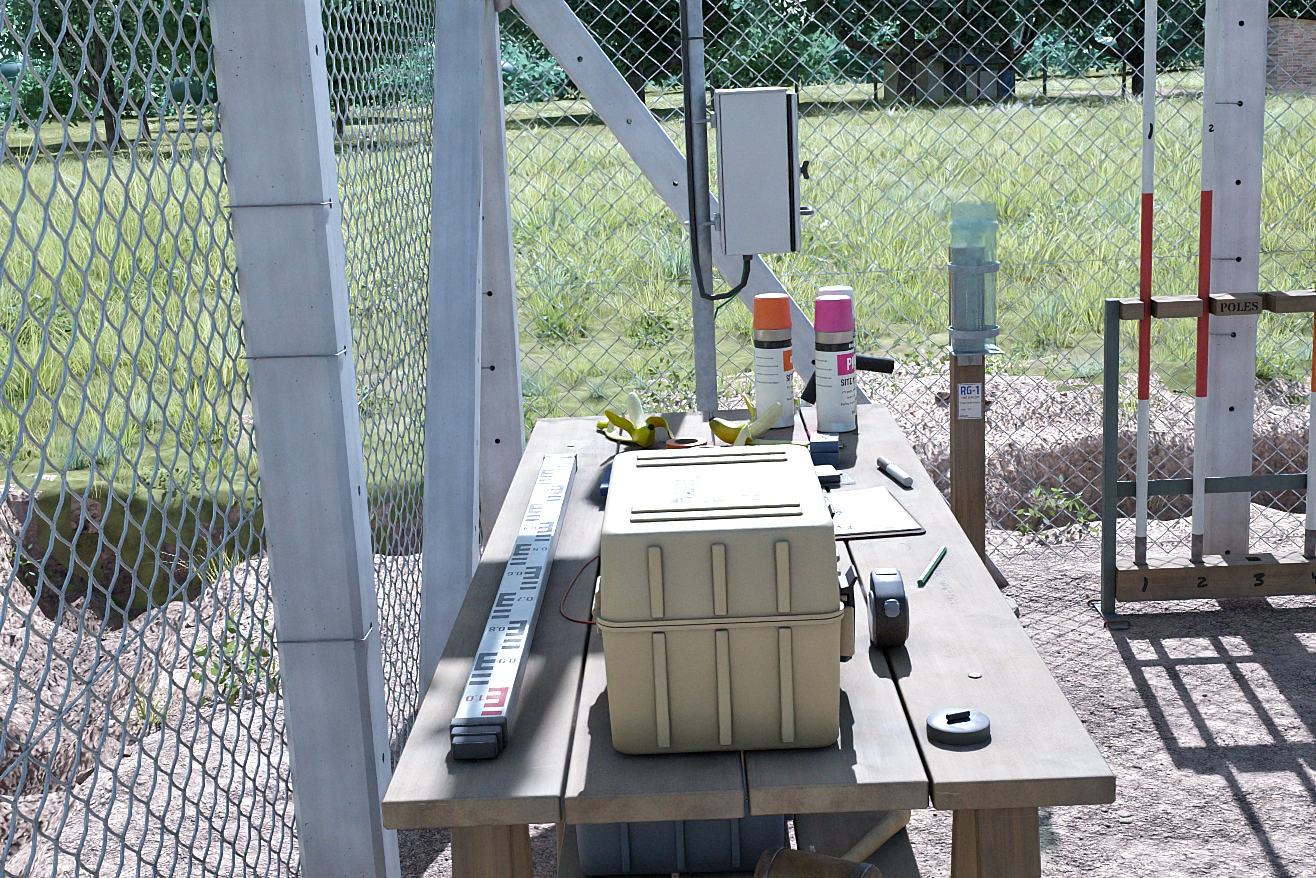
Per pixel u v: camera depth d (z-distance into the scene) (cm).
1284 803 304.2
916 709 156.2
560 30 405.5
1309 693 354.8
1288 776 315.3
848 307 270.4
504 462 429.4
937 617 181.6
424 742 154.0
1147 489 402.9
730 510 147.1
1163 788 312.7
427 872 293.5
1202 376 395.7
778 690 145.6
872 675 165.3
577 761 148.1
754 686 145.5
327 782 224.5
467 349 351.1
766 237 344.3
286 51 202.9
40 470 144.9
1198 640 389.4
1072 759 143.5
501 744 150.2
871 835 224.2
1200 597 404.6
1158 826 297.6
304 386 212.3
